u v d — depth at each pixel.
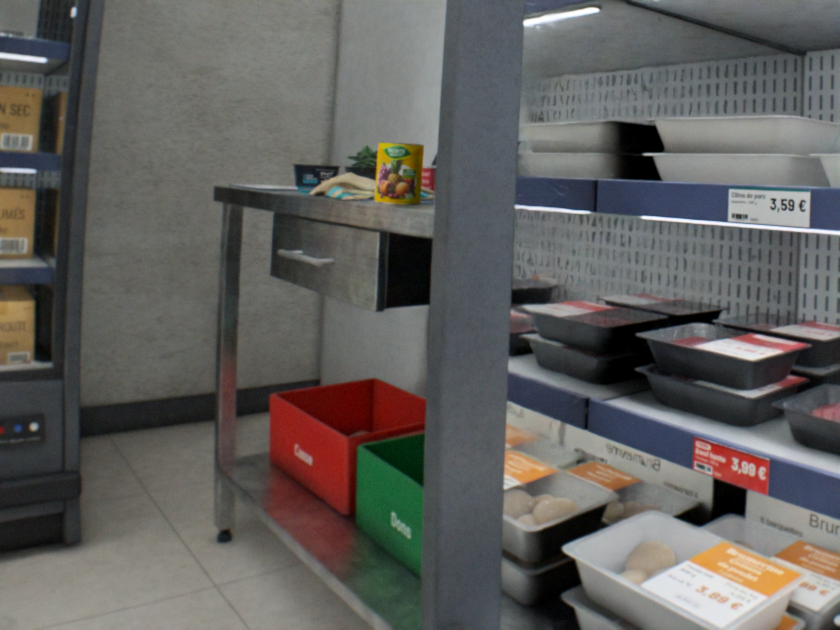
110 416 2.326
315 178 1.560
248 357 2.678
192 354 2.535
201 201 2.580
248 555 1.654
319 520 1.474
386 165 1.225
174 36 2.525
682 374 0.944
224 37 2.650
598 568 0.833
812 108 1.334
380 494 1.394
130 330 2.393
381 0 2.739
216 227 2.615
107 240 2.354
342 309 2.771
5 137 1.905
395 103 2.601
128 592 1.429
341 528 1.448
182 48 2.544
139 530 1.706
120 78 2.396
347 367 2.715
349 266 1.263
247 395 2.663
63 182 1.596
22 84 2.095
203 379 2.558
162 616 1.363
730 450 0.795
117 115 2.388
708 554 0.871
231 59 2.667
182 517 1.805
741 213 0.813
